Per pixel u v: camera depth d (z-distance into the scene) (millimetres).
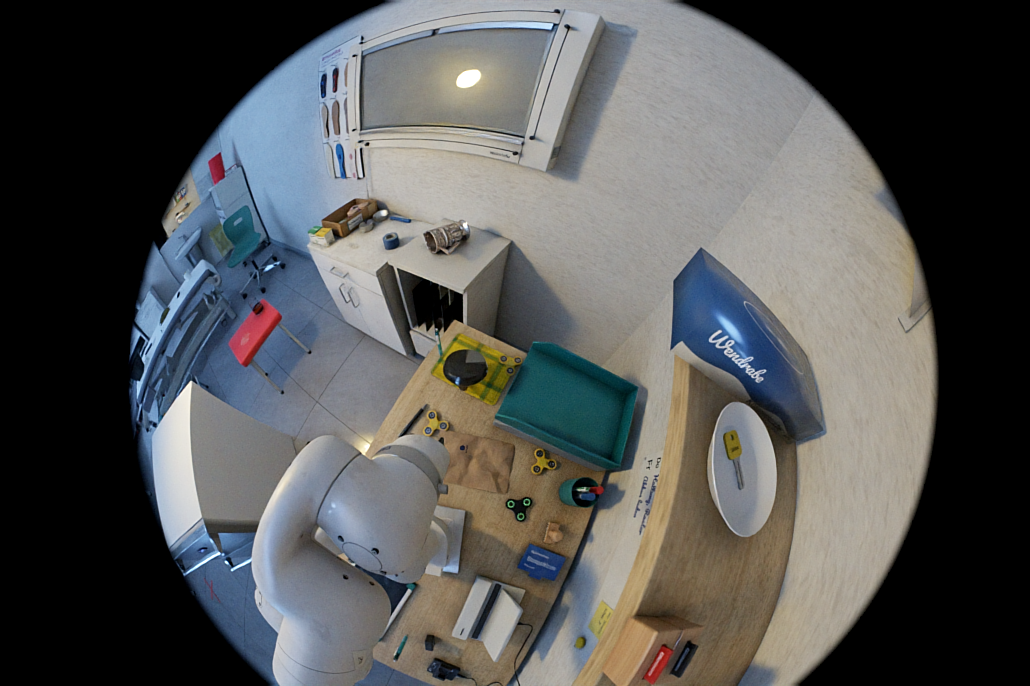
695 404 166
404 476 167
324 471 118
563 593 526
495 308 1287
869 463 66
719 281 163
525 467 656
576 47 201
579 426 670
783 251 280
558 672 281
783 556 118
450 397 693
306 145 563
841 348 143
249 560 352
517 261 1051
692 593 100
